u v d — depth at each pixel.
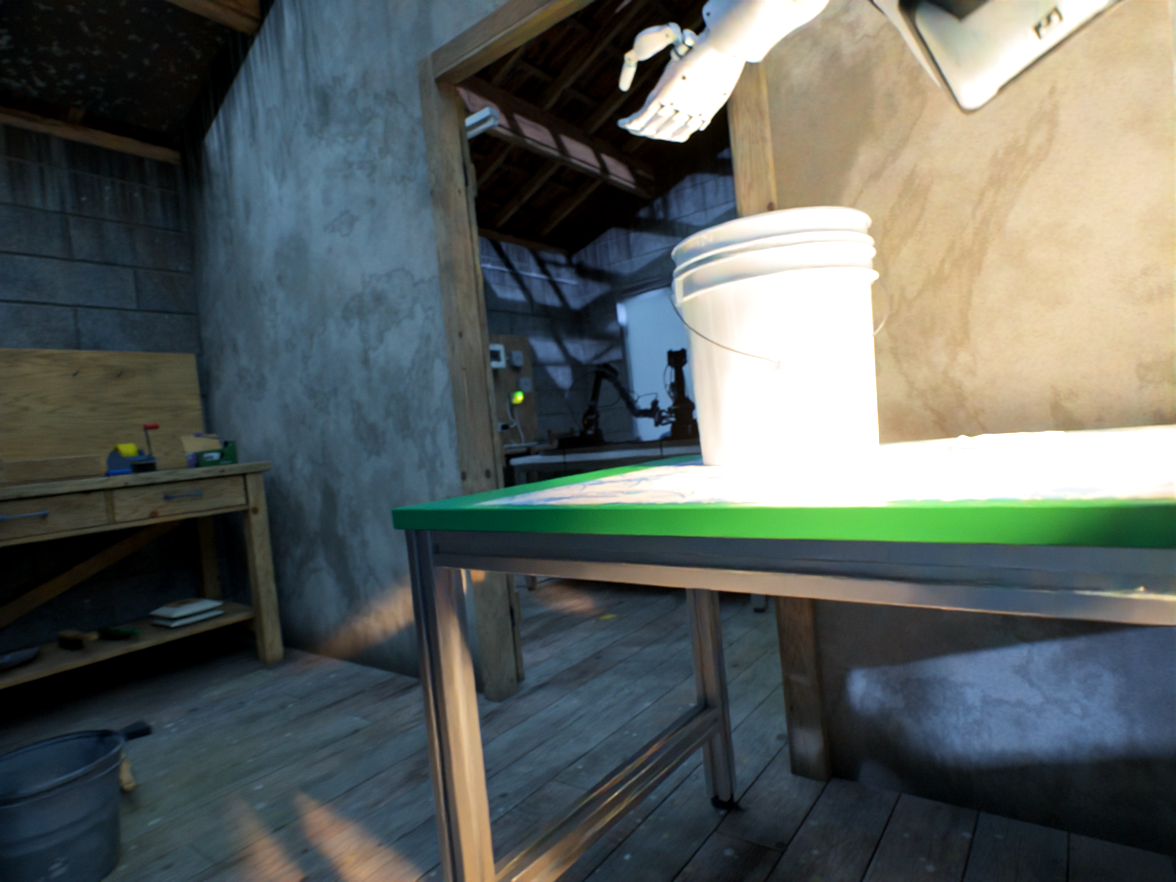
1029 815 1.261
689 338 1.054
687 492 0.696
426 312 2.200
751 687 2.018
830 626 1.463
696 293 0.992
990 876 1.134
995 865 1.159
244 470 2.690
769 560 0.564
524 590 3.601
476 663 2.191
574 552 0.701
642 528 0.618
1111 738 1.174
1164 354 1.089
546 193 5.134
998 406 1.237
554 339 5.380
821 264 0.920
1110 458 0.619
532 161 4.714
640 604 3.083
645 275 5.248
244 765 1.840
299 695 2.343
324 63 2.432
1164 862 1.126
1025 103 1.175
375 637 2.534
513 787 1.581
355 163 2.368
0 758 1.438
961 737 1.321
